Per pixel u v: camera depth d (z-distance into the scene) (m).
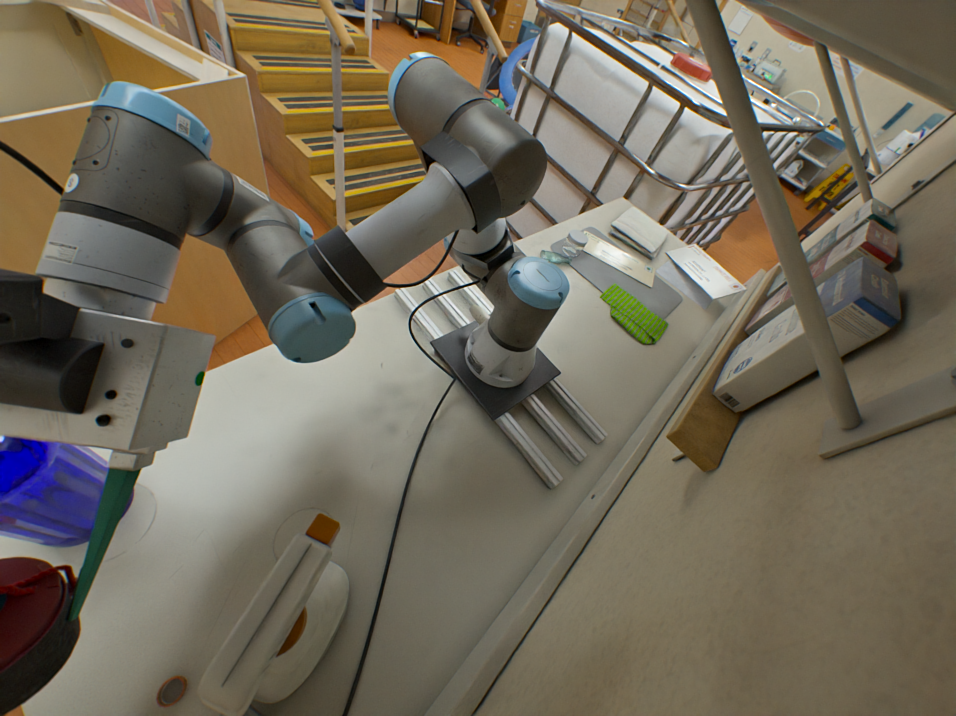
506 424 0.591
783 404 0.339
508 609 0.435
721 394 0.390
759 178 0.203
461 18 5.162
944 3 0.138
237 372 0.533
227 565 0.403
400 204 0.295
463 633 0.429
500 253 0.511
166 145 0.244
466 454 0.562
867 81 4.779
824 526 0.191
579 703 0.234
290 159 1.972
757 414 0.367
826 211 3.632
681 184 1.290
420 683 0.392
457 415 0.598
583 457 0.600
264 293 0.275
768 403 0.367
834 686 0.131
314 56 2.085
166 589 0.377
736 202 1.827
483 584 0.465
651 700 0.191
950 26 0.139
